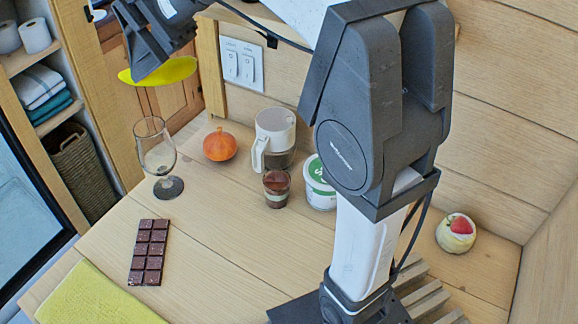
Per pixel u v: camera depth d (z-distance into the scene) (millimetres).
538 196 595
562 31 417
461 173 667
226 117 959
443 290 580
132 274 627
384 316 464
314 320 542
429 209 751
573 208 498
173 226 716
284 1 271
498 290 613
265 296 617
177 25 435
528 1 422
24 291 1402
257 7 512
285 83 774
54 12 1106
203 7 418
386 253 344
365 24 199
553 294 444
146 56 453
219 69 840
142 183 793
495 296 605
